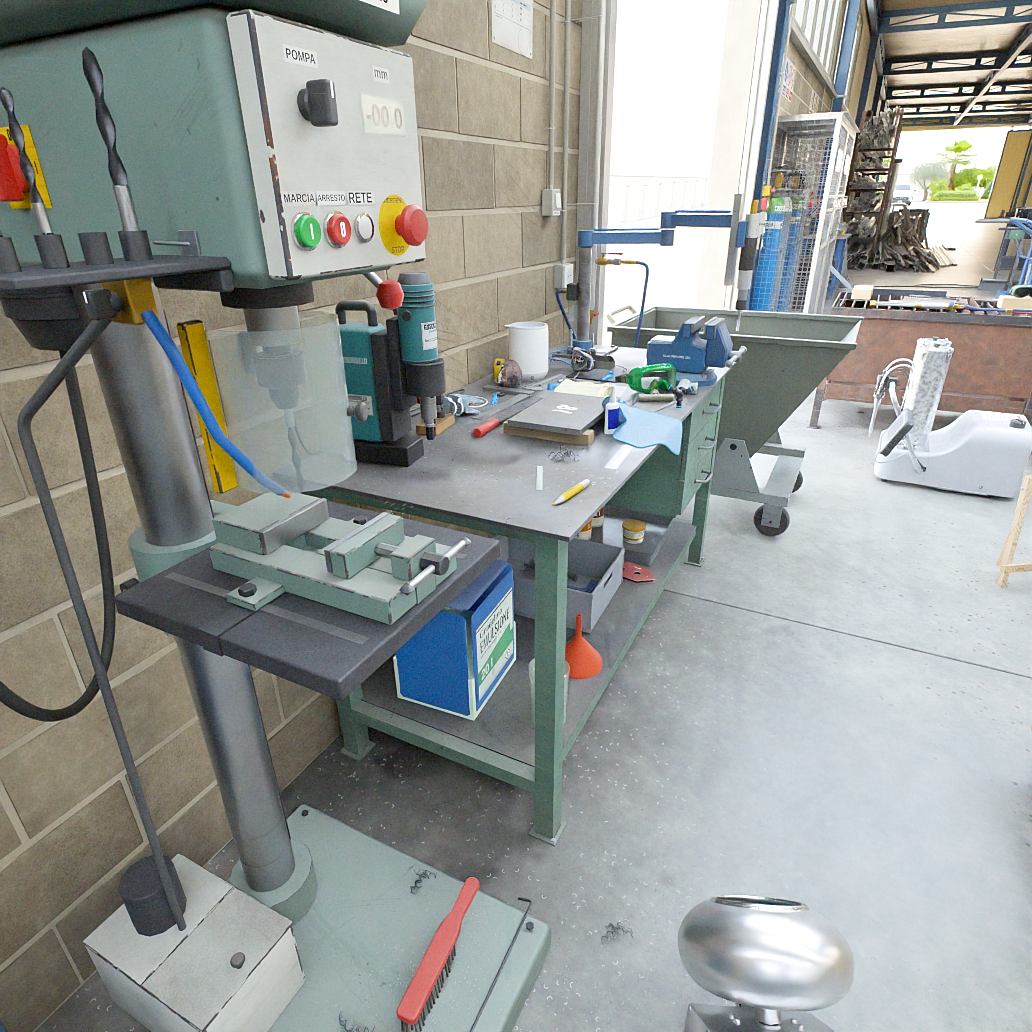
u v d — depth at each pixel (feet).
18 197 2.262
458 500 4.435
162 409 3.026
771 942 3.334
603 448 5.313
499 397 6.726
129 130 1.974
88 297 2.070
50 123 2.117
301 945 4.402
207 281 2.006
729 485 9.799
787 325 10.669
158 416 3.020
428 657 5.647
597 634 6.887
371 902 4.665
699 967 3.485
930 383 11.058
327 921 4.546
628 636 6.848
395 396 4.791
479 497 4.475
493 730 5.664
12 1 1.927
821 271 22.928
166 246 2.096
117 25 1.906
